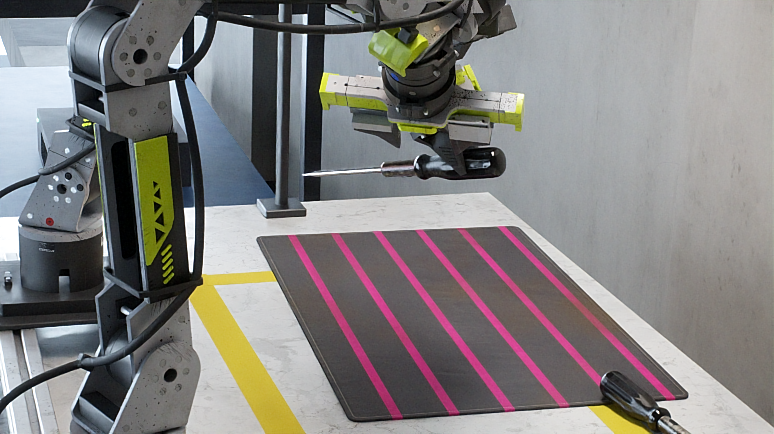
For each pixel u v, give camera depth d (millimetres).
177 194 1208
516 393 1675
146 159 1181
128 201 1255
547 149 2857
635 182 2520
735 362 2103
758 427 1625
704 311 2177
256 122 4901
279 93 2201
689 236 2208
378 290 1957
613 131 2588
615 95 2573
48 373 1265
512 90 3006
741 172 2061
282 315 1872
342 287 1962
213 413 1605
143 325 1225
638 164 2506
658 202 2446
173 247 1219
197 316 1858
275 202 2254
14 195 3947
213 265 2031
